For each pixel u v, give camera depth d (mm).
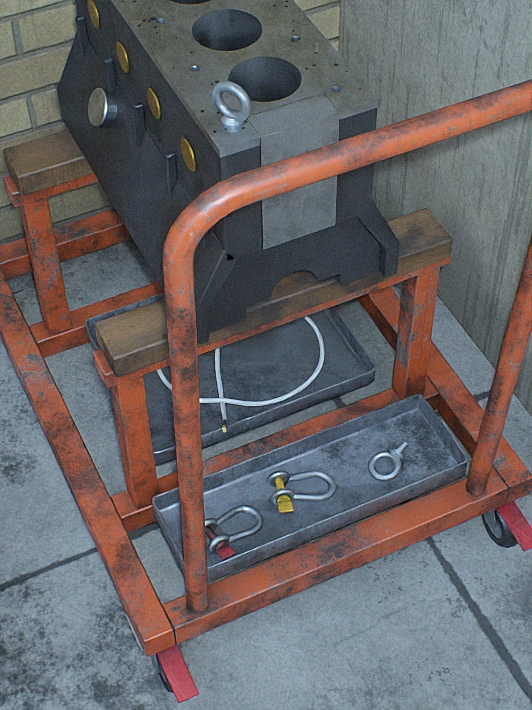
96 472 1737
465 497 1702
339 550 1652
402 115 2024
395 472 1709
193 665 1703
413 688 1677
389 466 1732
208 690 1679
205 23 1419
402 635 1727
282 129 1281
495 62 1709
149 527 1845
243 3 1422
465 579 1782
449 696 1669
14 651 1720
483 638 1723
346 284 1534
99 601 1767
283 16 1405
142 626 1585
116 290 2151
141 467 1635
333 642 1722
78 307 2127
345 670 1695
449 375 1839
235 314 1466
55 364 2047
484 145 1813
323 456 1745
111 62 1527
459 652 1710
